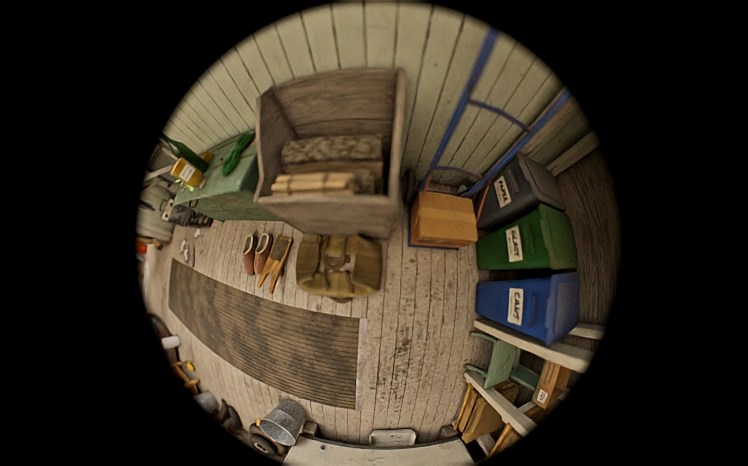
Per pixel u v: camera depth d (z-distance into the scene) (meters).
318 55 0.194
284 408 0.394
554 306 0.230
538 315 0.272
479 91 0.261
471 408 0.378
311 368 0.566
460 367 0.575
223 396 0.375
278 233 0.757
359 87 0.310
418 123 0.459
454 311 0.666
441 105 0.360
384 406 0.511
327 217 0.501
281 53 0.153
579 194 0.283
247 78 0.186
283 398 0.483
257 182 0.408
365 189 0.458
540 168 0.361
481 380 0.445
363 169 0.472
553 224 0.292
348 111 0.404
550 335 0.206
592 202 0.214
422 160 0.673
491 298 0.549
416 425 0.456
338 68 0.249
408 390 0.545
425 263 0.730
